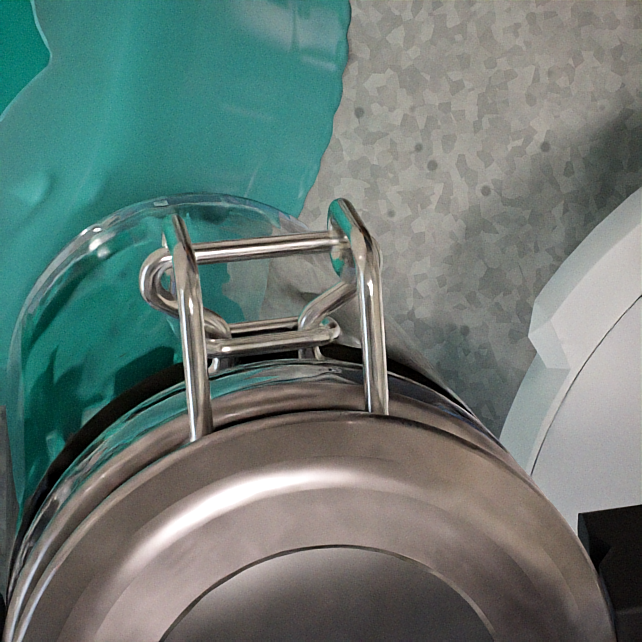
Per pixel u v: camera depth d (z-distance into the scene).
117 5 0.268
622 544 0.146
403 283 0.354
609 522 0.149
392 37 0.353
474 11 0.345
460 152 0.347
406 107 0.352
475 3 0.344
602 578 0.143
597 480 0.255
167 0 0.282
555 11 0.337
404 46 0.352
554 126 0.337
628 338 0.252
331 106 0.355
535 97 0.339
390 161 0.355
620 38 0.331
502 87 0.342
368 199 0.357
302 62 0.336
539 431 0.259
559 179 0.337
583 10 0.334
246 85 0.316
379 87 0.355
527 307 0.341
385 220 0.356
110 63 0.270
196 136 0.305
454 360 0.349
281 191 0.349
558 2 0.336
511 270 0.343
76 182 0.275
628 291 0.252
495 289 0.344
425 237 0.351
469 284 0.347
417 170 0.352
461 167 0.347
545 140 0.338
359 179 0.358
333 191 0.361
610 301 0.254
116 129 0.278
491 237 0.345
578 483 0.256
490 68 0.343
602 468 0.254
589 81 0.334
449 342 0.350
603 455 0.254
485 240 0.345
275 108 0.331
